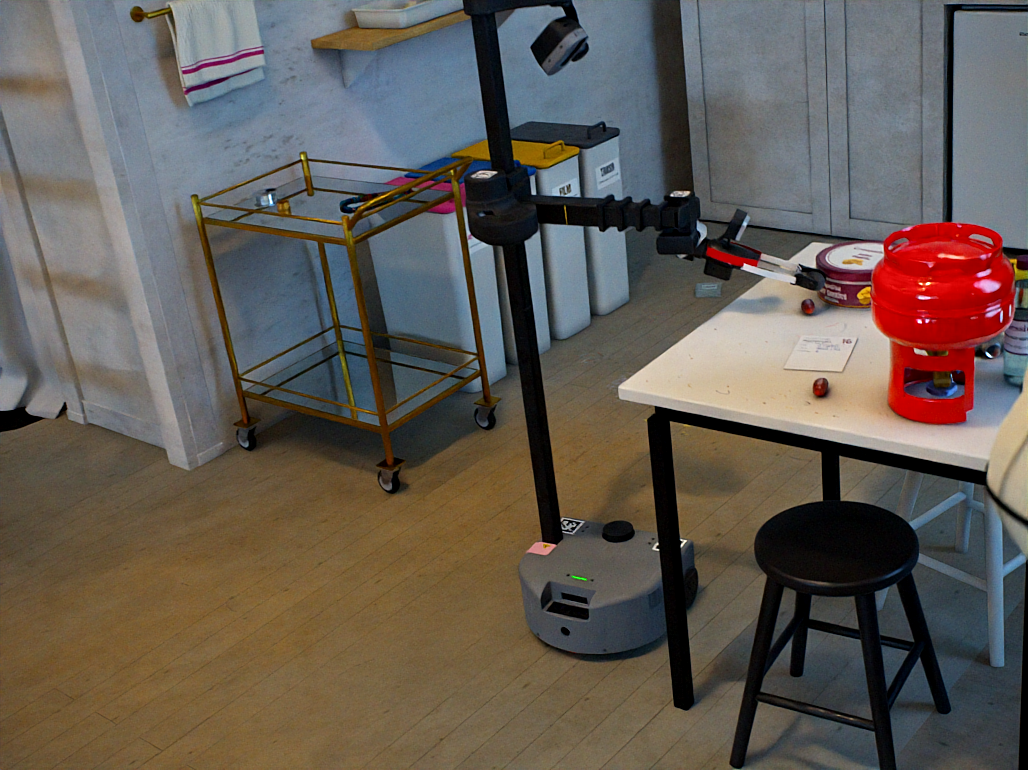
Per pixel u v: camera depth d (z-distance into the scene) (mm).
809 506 2612
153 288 3885
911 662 2564
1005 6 4507
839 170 5056
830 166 5074
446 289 4207
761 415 2344
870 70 4826
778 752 2668
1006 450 782
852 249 2775
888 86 4807
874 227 5058
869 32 4771
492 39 2680
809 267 2679
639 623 2966
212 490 3972
